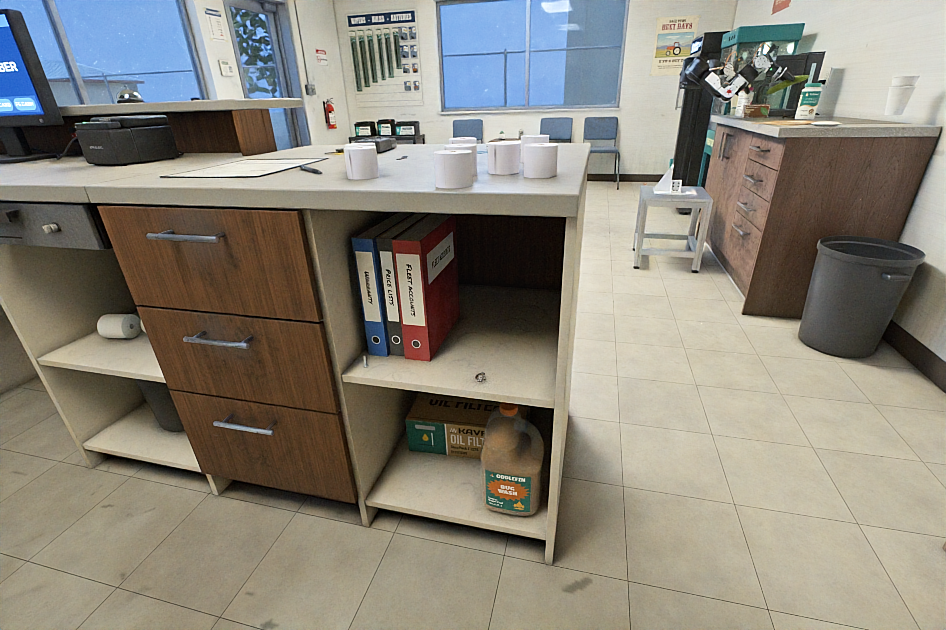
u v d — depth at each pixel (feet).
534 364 3.444
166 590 3.608
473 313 4.291
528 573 3.659
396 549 3.889
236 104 4.363
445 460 4.381
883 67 7.457
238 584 3.639
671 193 9.408
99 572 3.762
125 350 4.371
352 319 3.484
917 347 6.163
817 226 6.910
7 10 4.187
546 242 4.555
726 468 4.615
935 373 5.810
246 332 3.331
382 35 19.668
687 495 4.321
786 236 7.076
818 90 7.646
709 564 3.681
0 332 6.123
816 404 5.506
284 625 3.342
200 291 3.267
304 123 18.484
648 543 3.871
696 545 3.840
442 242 3.567
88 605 3.511
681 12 16.849
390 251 3.223
